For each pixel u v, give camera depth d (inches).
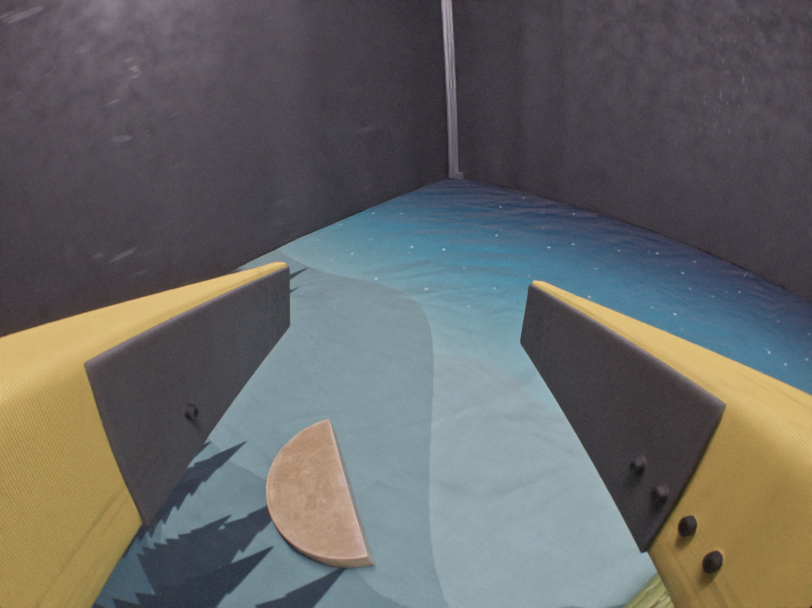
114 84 13.49
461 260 23.38
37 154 11.52
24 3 5.95
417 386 15.04
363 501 10.88
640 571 7.39
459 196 33.40
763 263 19.13
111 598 6.44
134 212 17.78
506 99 30.24
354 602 7.97
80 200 14.75
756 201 17.93
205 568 8.42
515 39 26.07
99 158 14.74
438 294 20.42
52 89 10.56
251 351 2.87
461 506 10.52
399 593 8.20
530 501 10.34
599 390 2.17
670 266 21.51
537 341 3.44
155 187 18.32
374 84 27.20
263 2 17.58
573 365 2.61
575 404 2.49
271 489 10.18
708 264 21.51
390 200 33.50
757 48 11.95
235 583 8.15
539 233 26.17
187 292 2.14
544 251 23.84
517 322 17.96
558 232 26.23
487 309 19.01
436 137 35.11
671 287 19.44
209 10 15.39
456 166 37.72
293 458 11.18
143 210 18.21
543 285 3.56
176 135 18.08
